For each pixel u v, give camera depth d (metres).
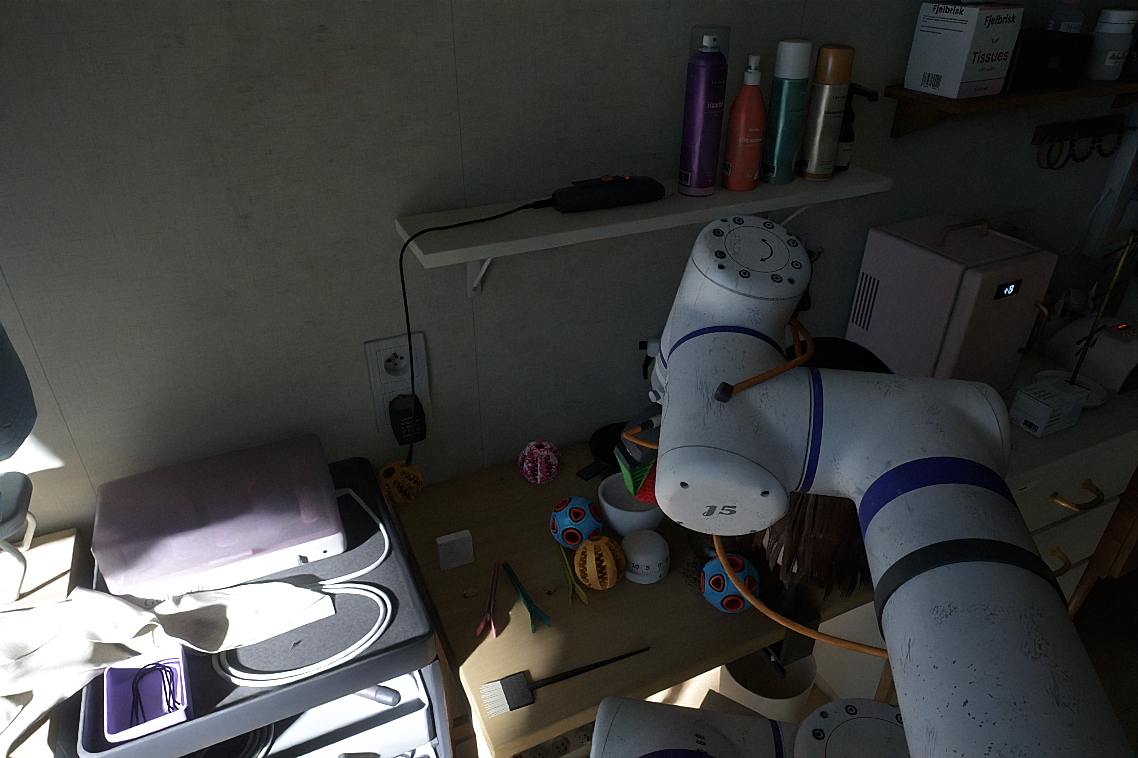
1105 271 1.192
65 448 0.939
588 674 0.895
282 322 0.981
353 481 1.112
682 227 1.182
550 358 1.195
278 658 0.845
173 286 0.902
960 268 1.169
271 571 0.939
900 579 0.437
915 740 0.378
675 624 0.959
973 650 0.376
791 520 0.802
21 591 0.884
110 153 0.810
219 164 0.860
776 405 0.556
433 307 1.064
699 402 0.564
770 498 0.534
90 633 0.822
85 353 0.896
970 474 0.478
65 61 0.756
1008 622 0.382
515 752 0.832
